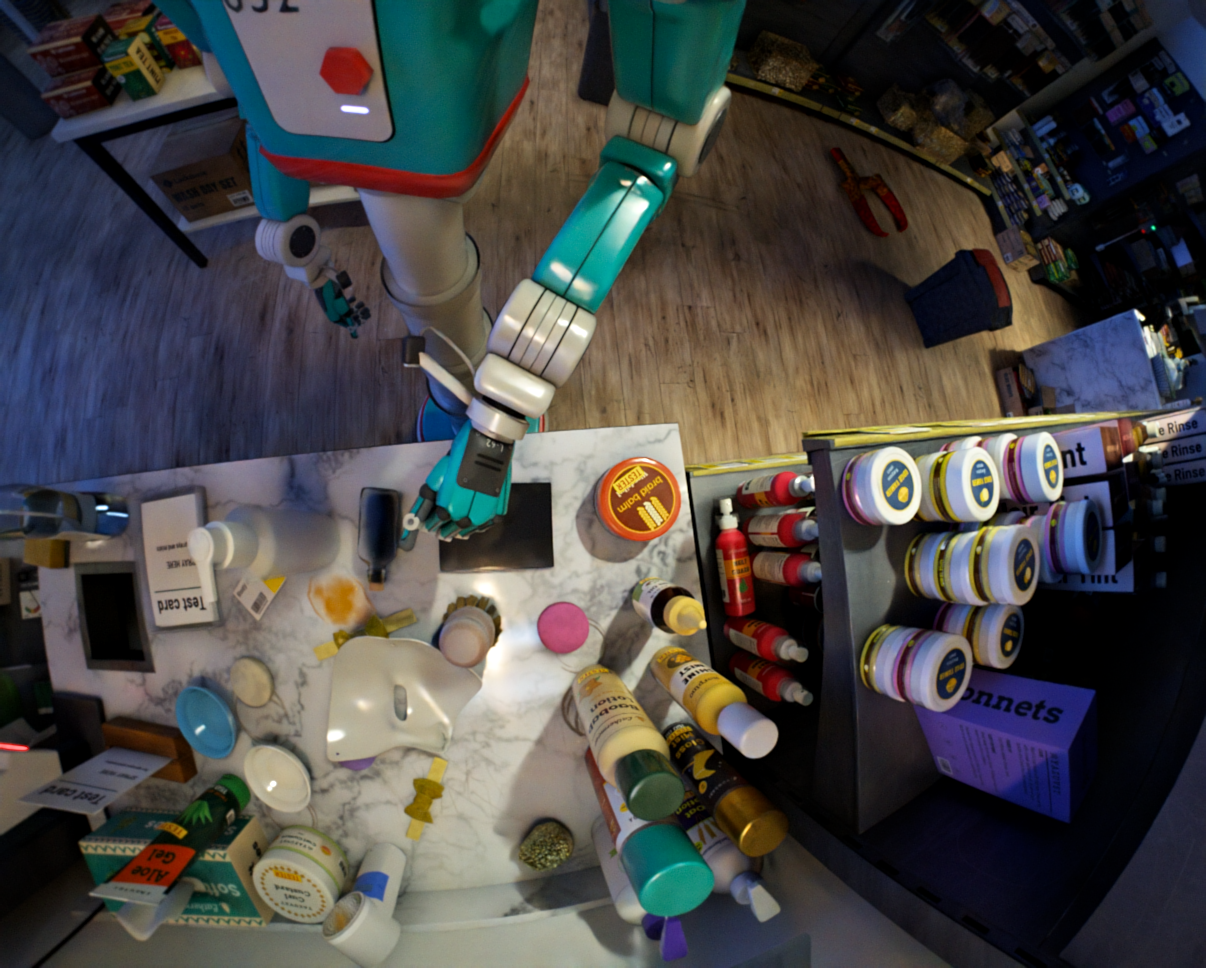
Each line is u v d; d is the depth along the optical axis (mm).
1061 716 215
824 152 2109
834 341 1834
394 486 391
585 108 1586
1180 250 2093
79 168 603
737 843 260
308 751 302
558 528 446
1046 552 273
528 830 371
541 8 1614
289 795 271
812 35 1747
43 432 565
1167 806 84
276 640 315
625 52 183
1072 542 250
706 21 145
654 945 268
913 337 2063
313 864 230
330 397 1099
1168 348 1904
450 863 328
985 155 2783
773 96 2068
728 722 293
